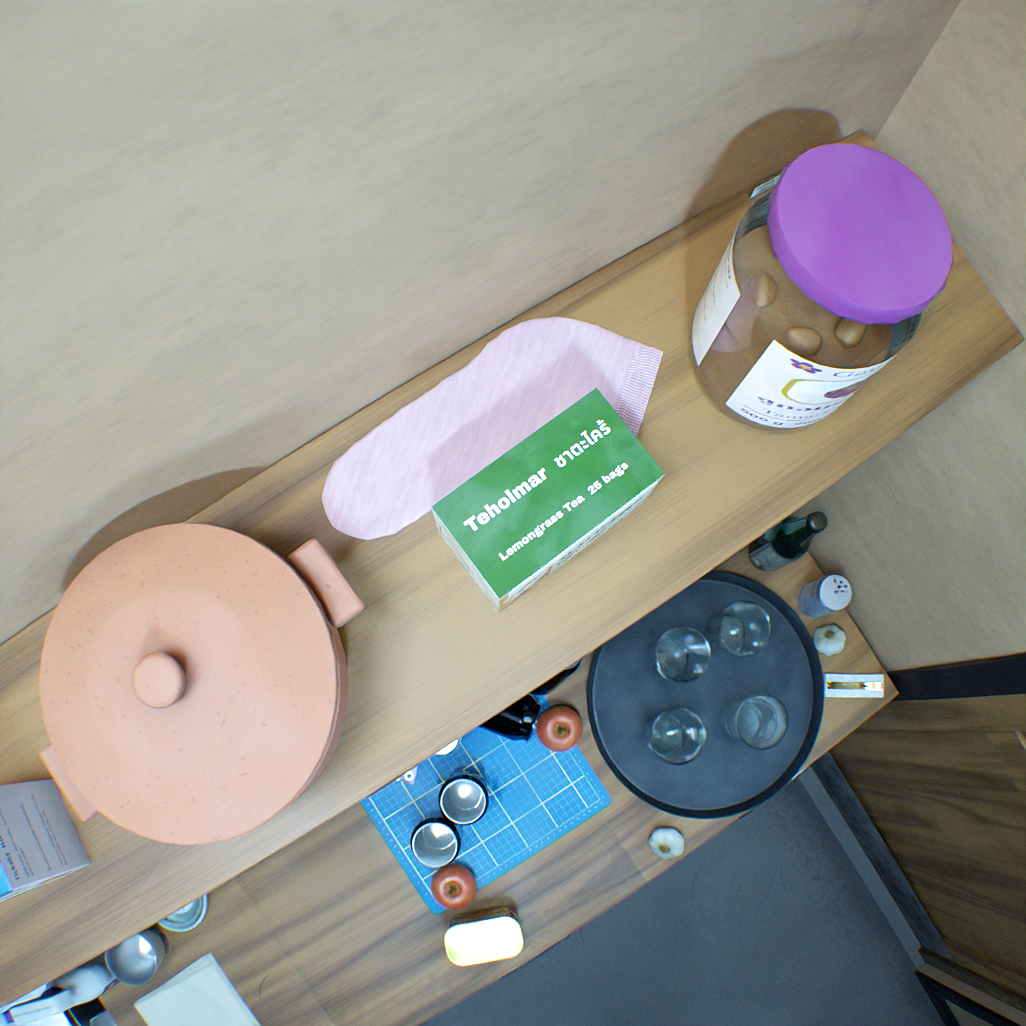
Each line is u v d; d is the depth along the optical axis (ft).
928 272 1.389
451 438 1.949
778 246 1.413
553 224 1.702
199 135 0.925
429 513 1.920
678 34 1.298
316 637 1.513
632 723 4.067
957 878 5.217
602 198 1.720
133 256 1.042
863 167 1.430
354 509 1.910
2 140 0.739
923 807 5.198
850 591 3.911
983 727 3.884
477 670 1.853
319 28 0.882
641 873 3.934
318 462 1.938
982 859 4.697
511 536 1.654
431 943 3.841
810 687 4.120
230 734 1.439
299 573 1.608
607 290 2.042
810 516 3.531
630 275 2.053
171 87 0.830
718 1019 6.457
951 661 3.616
